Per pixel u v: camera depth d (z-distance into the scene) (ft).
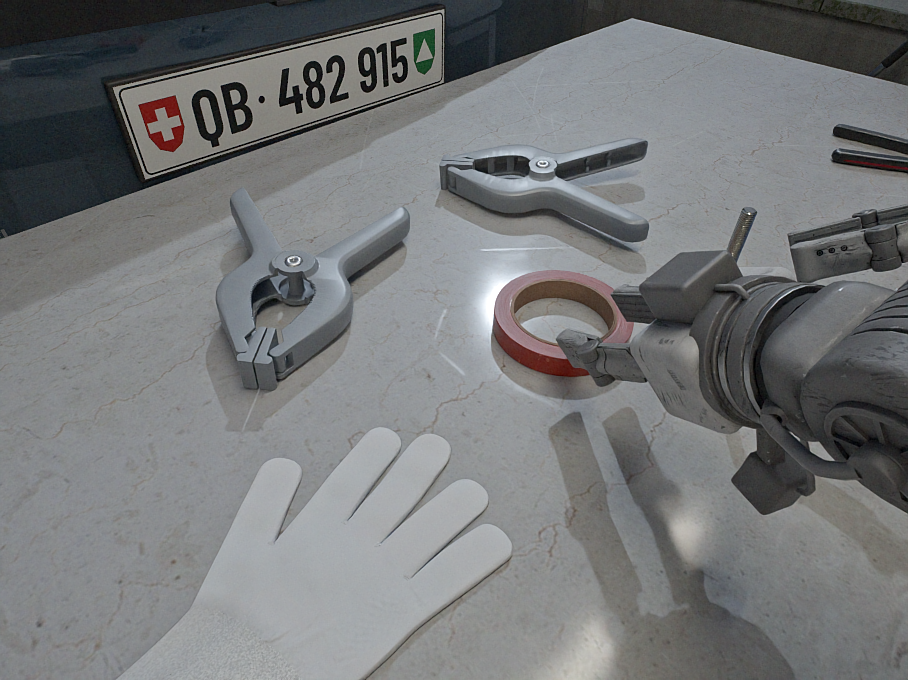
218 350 1.460
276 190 2.040
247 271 1.514
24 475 1.188
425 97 2.680
